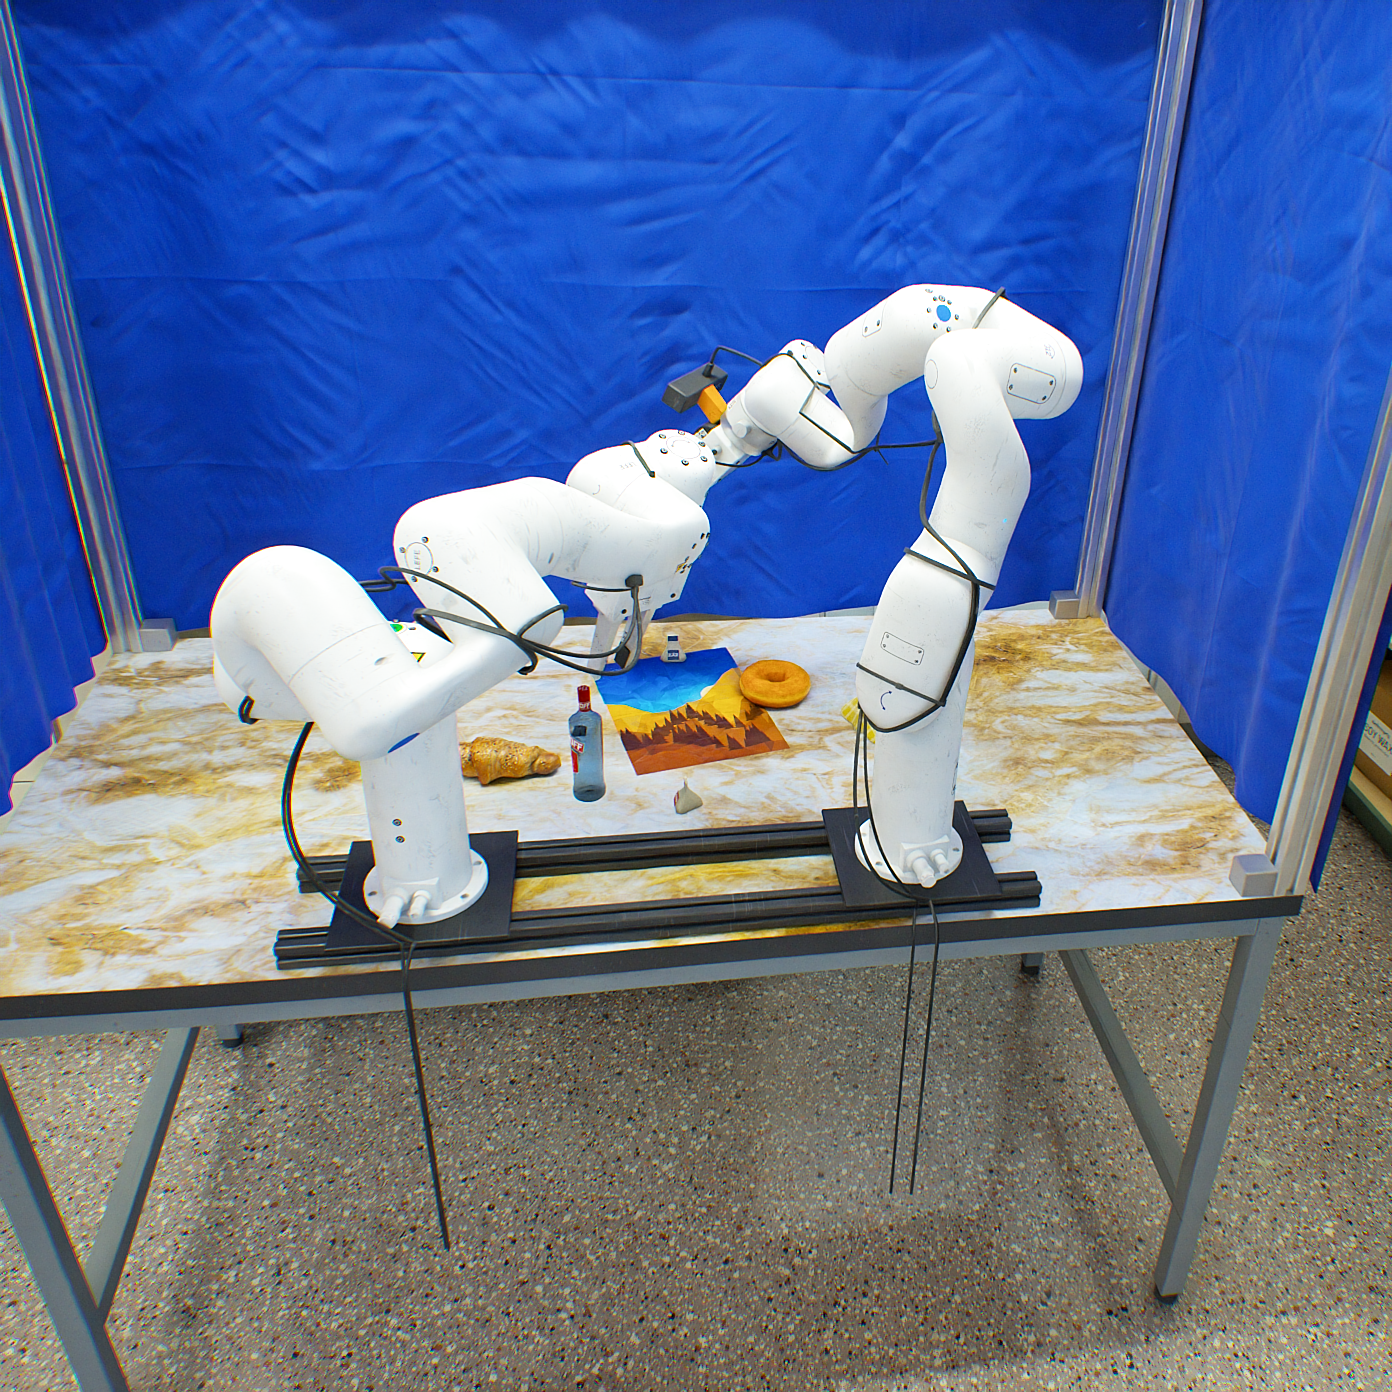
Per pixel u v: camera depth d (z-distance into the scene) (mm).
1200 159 1741
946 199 1817
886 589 1229
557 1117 2132
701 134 1716
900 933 1437
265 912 1394
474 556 977
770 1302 1865
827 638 2012
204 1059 2190
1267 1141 2172
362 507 1859
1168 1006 2437
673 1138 2108
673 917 1381
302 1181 1992
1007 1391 1767
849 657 1962
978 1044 2324
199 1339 1750
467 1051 2244
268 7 1544
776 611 2055
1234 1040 1641
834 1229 1977
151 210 1645
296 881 1442
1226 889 1523
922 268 1861
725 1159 2077
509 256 1739
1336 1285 1937
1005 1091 2233
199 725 1700
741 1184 2038
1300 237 1512
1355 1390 1787
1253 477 1639
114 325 1696
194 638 1898
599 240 1748
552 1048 2260
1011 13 1705
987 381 1177
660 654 1937
